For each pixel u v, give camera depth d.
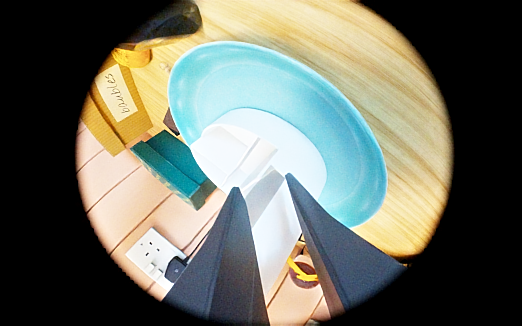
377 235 0.189
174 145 0.324
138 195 0.378
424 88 0.072
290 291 0.365
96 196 0.341
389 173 0.121
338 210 0.175
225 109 0.168
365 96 0.094
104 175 0.372
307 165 0.125
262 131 0.121
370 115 0.101
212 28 0.115
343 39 0.079
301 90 0.109
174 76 0.140
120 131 0.301
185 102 0.185
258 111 0.138
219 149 0.174
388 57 0.074
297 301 0.355
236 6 0.094
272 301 0.344
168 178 0.281
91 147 0.391
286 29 0.091
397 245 0.180
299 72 0.093
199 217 0.397
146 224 0.352
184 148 0.325
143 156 0.291
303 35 0.089
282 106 0.127
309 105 0.114
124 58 0.161
